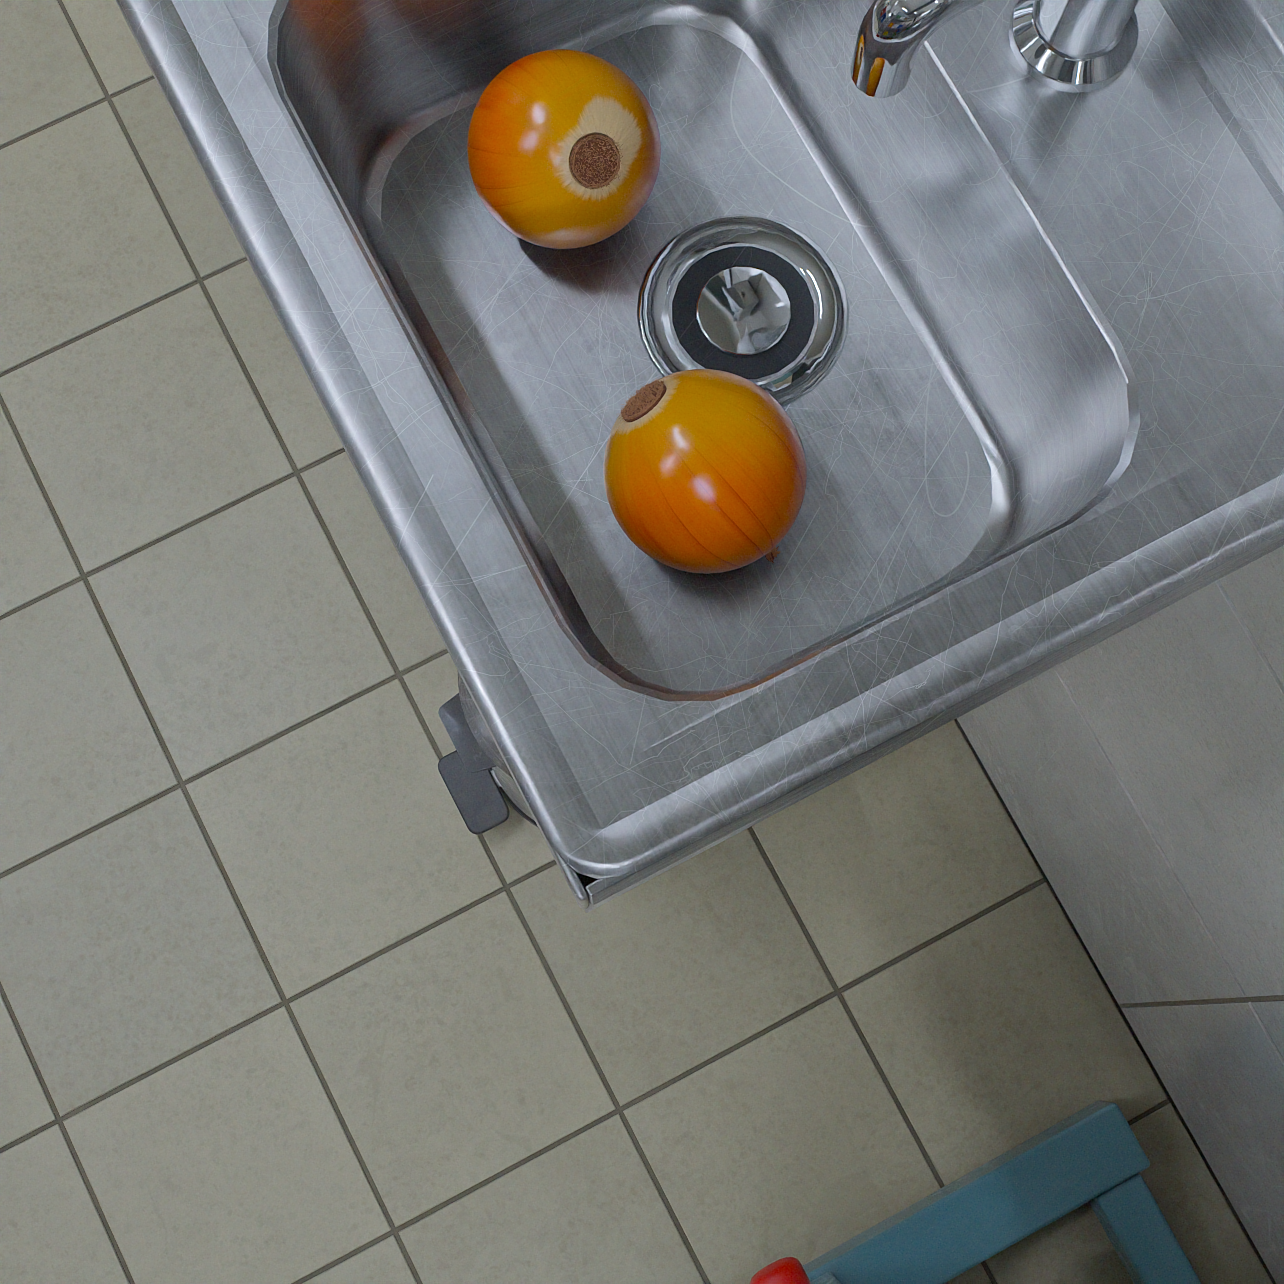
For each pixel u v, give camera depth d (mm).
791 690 609
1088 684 1145
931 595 617
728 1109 1424
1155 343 637
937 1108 1426
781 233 775
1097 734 1174
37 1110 1417
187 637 1501
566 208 712
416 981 1443
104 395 1545
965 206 691
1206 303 641
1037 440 720
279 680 1494
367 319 635
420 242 773
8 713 1485
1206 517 623
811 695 608
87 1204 1403
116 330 1558
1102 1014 1443
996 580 618
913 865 1467
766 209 779
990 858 1469
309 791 1474
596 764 602
